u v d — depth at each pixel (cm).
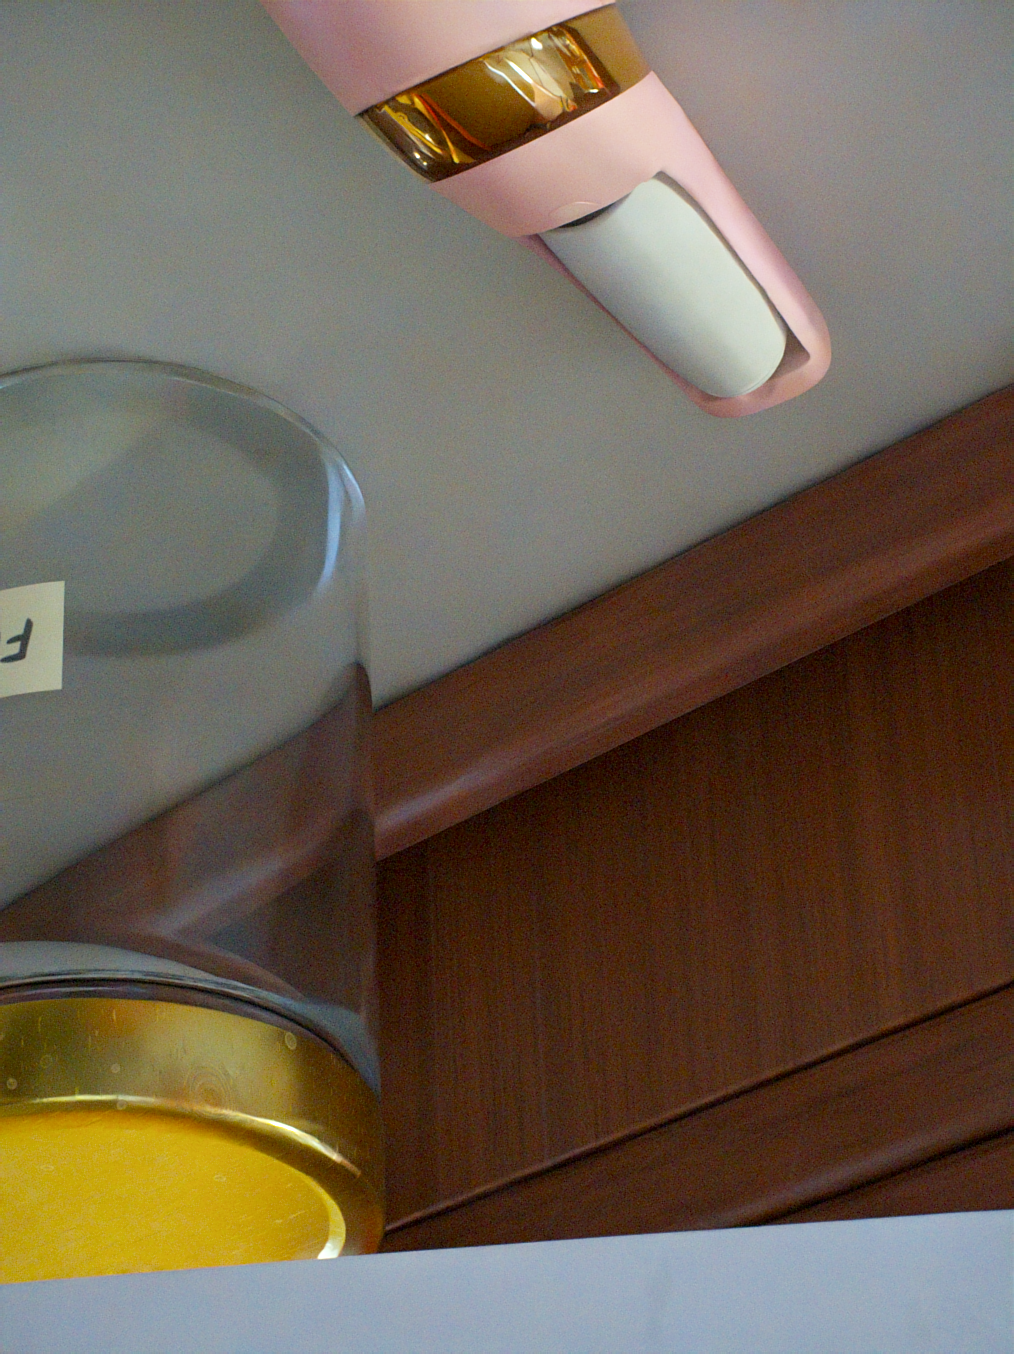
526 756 52.9
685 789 54.7
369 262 45.9
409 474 50.1
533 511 51.1
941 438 49.1
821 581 49.7
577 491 50.7
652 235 42.1
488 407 48.8
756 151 44.3
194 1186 44.0
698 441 49.8
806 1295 15.0
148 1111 41.8
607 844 55.5
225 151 43.8
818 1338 14.7
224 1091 42.3
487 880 57.1
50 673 44.6
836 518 49.9
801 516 50.4
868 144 44.2
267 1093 42.6
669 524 51.5
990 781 50.6
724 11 42.0
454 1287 15.2
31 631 44.9
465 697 54.0
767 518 50.9
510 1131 54.7
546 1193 53.7
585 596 53.1
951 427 49.0
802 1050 51.2
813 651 50.6
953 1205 48.3
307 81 42.8
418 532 51.4
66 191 44.3
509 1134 54.7
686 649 51.1
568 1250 15.4
